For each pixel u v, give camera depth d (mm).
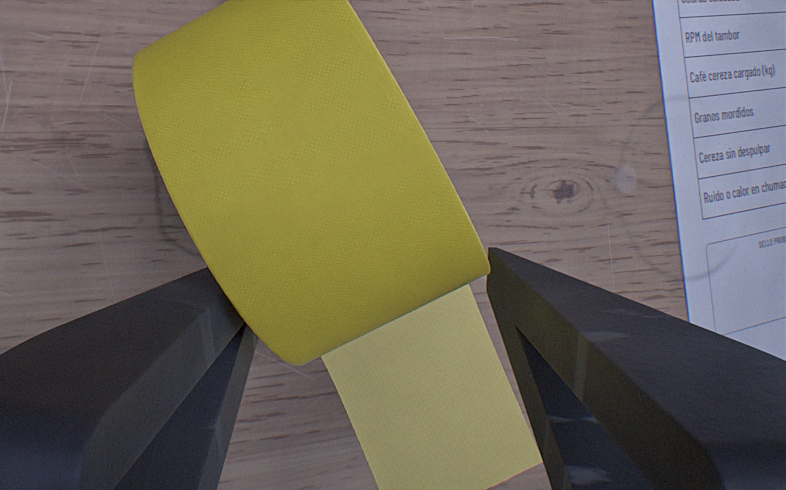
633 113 268
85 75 197
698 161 277
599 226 259
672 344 85
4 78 189
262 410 209
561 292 106
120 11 201
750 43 292
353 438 219
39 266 190
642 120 269
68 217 193
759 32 294
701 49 282
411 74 234
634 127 268
